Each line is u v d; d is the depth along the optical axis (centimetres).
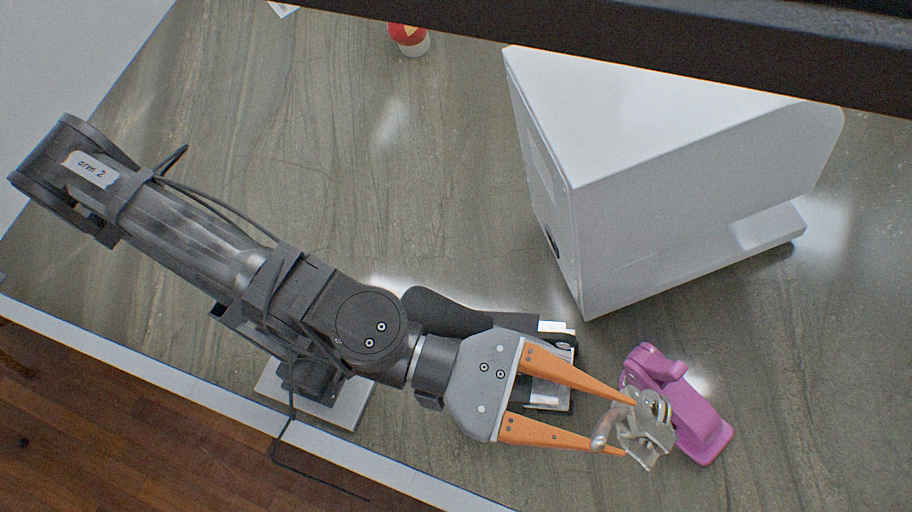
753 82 6.4
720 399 80.6
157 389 196.6
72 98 117.2
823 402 78.4
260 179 107.9
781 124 60.6
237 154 111.1
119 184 60.7
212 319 98.0
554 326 81.3
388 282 95.6
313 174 106.5
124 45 123.9
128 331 99.6
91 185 60.6
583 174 58.6
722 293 86.3
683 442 77.8
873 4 5.5
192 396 93.4
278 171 108.0
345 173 105.4
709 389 81.3
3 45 103.9
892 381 78.0
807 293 84.3
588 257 70.4
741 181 67.4
